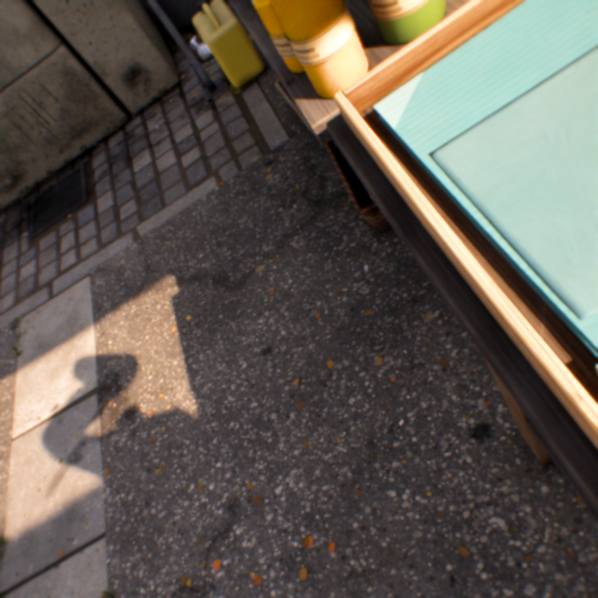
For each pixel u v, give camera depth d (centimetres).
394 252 143.8
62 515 150.6
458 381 117.1
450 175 37.0
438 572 100.5
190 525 129.9
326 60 54.8
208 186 201.9
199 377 153.4
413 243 37.9
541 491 99.5
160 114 250.4
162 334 170.5
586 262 29.3
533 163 34.4
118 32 234.7
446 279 35.1
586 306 28.1
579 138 33.8
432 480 109.1
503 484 102.9
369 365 129.3
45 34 227.6
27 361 196.9
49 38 228.9
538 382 29.2
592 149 32.9
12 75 234.1
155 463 144.7
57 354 190.8
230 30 209.2
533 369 29.6
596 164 32.3
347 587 106.4
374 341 132.2
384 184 42.3
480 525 101.2
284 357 142.7
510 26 42.1
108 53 239.1
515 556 96.3
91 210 233.7
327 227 160.8
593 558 91.5
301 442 127.2
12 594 144.8
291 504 120.5
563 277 29.5
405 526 107.1
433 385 119.3
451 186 36.6
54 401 178.1
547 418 28.1
